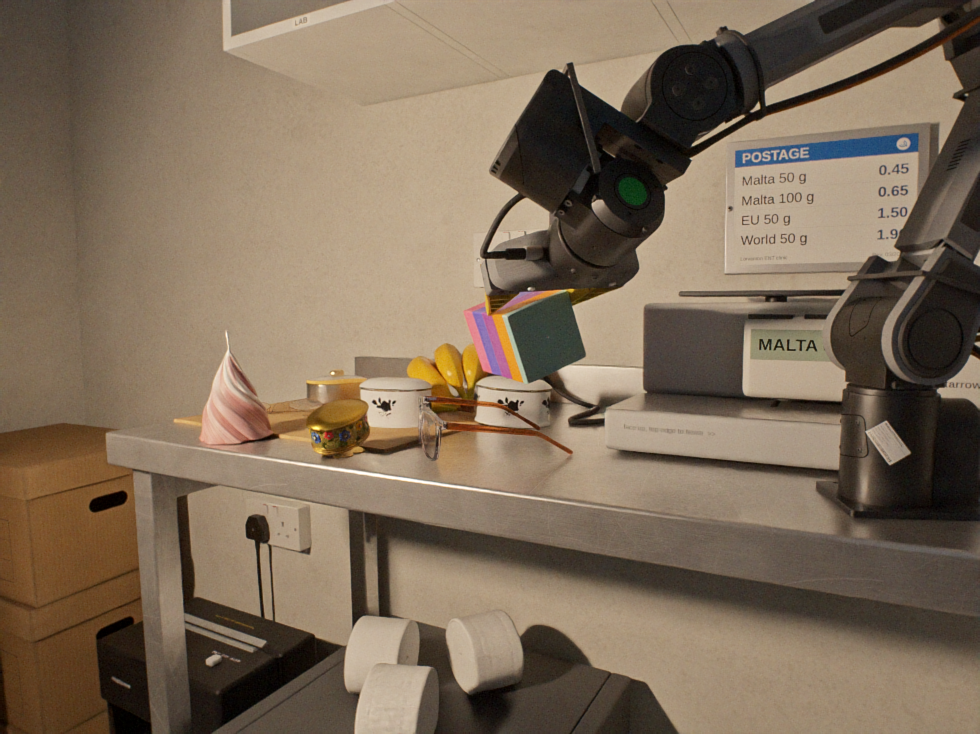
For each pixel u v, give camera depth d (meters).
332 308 1.229
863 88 0.798
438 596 1.167
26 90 1.491
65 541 1.193
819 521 0.445
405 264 1.143
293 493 0.642
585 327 0.997
